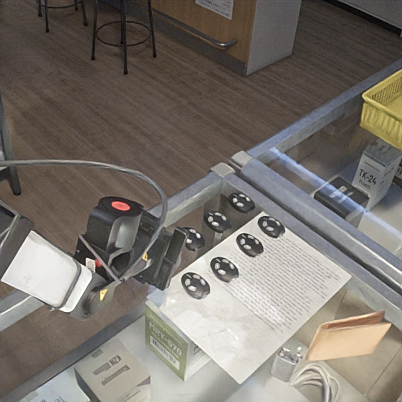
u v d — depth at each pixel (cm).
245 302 85.9
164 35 341.6
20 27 348.6
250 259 92.3
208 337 81.1
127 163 249.5
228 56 308.5
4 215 41.6
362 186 142.0
